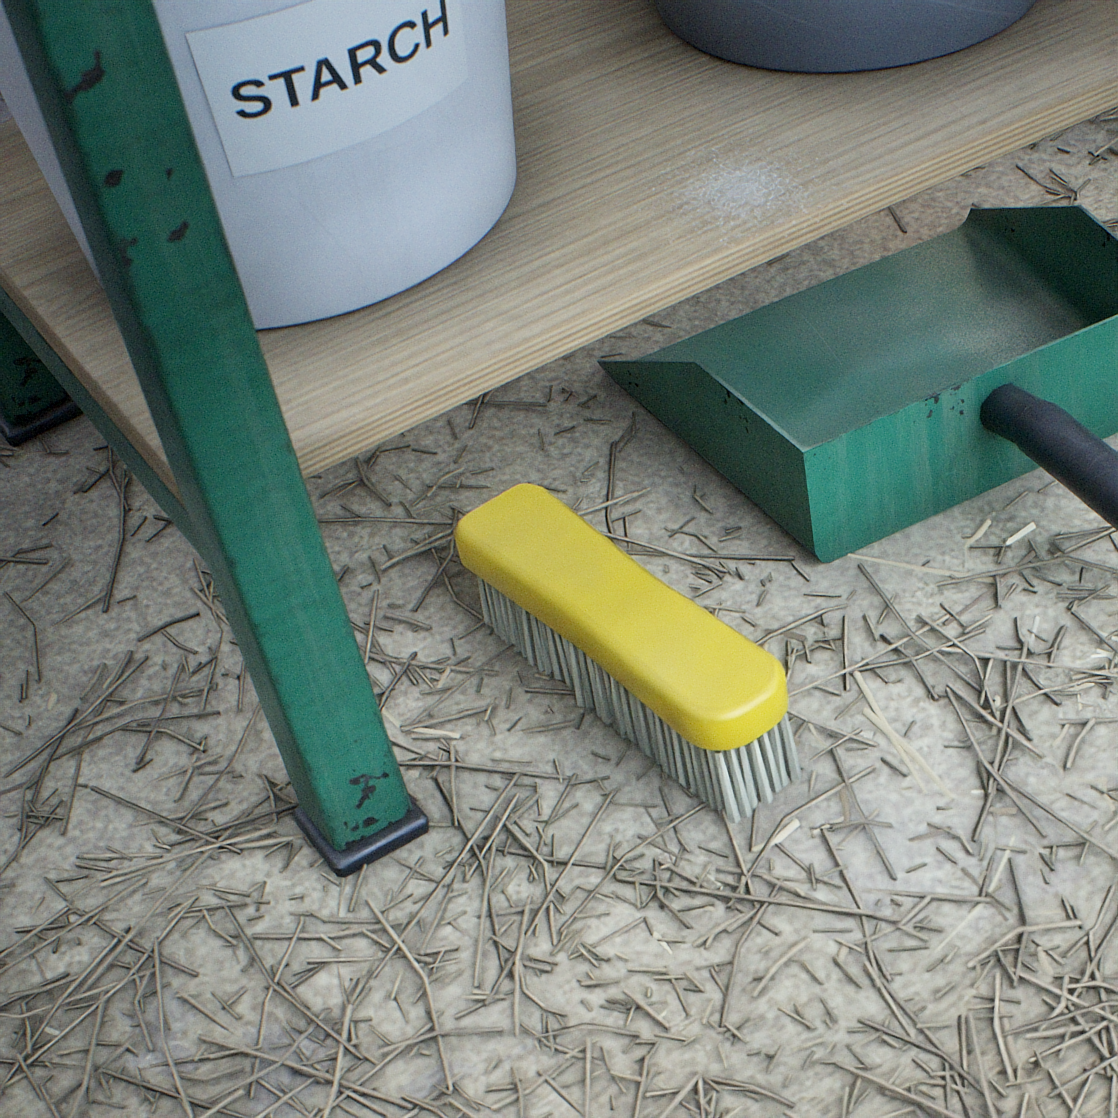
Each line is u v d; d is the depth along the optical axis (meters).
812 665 1.045
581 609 0.982
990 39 1.045
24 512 1.164
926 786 0.992
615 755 1.016
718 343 1.209
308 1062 0.914
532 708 1.039
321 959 0.949
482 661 1.062
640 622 0.974
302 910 0.971
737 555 1.093
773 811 0.988
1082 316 1.193
